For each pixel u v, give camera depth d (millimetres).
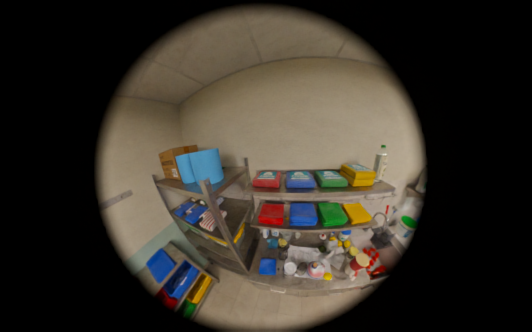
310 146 644
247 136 749
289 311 459
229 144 816
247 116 693
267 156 760
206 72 490
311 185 493
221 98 688
